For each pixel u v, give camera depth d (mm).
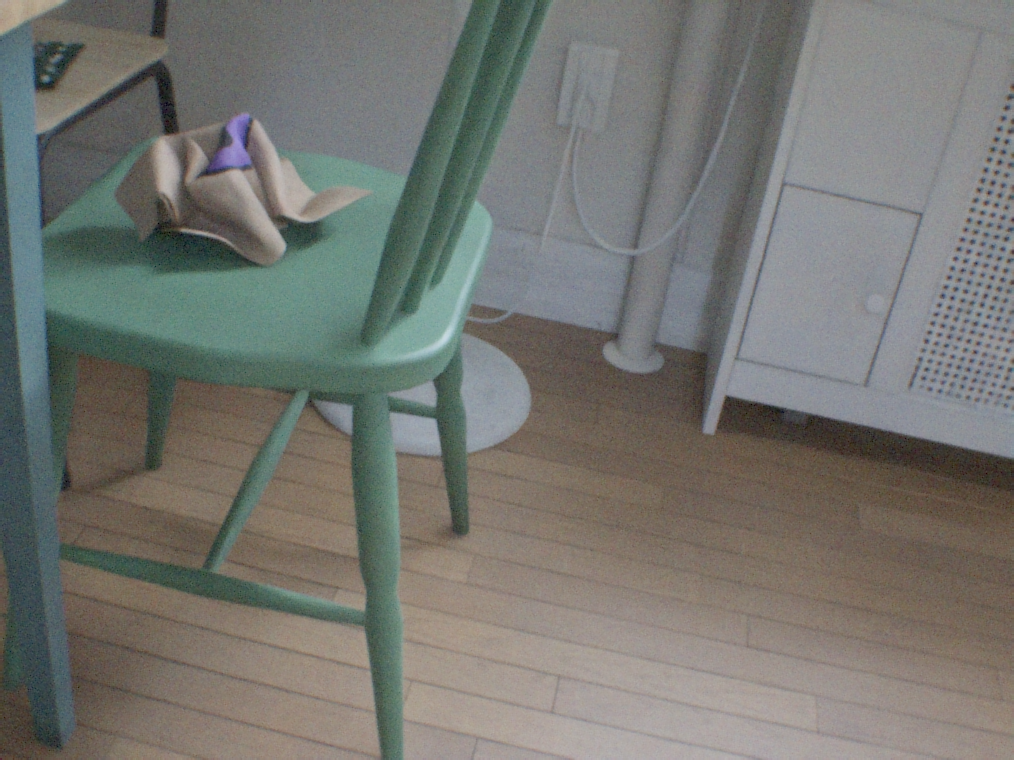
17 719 1167
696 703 1317
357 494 1035
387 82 1842
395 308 1026
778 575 1521
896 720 1330
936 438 1705
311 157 1275
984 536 1649
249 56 1860
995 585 1559
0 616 1280
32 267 880
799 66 1471
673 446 1734
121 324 948
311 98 1879
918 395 1689
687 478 1672
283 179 1114
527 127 1839
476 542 1498
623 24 1729
